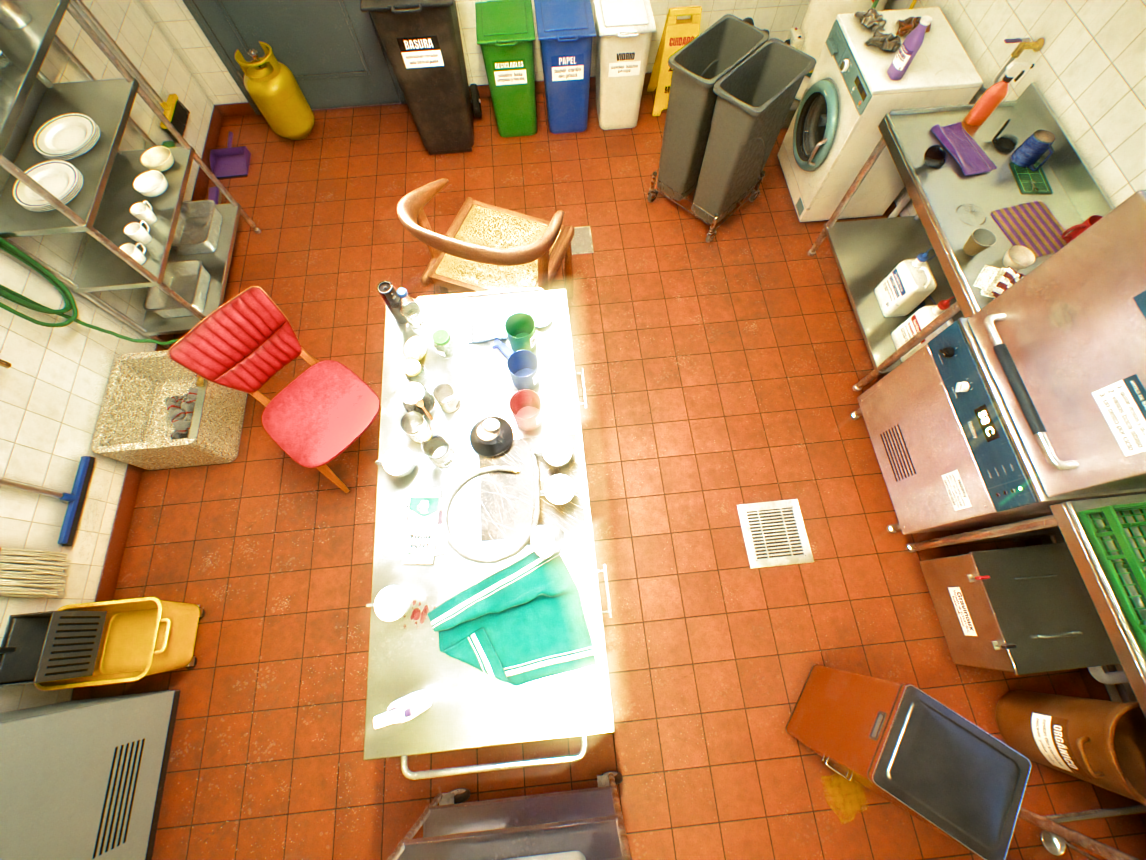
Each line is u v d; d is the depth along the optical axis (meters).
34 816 1.526
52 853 1.566
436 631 1.431
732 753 2.082
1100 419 1.399
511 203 3.189
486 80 3.442
